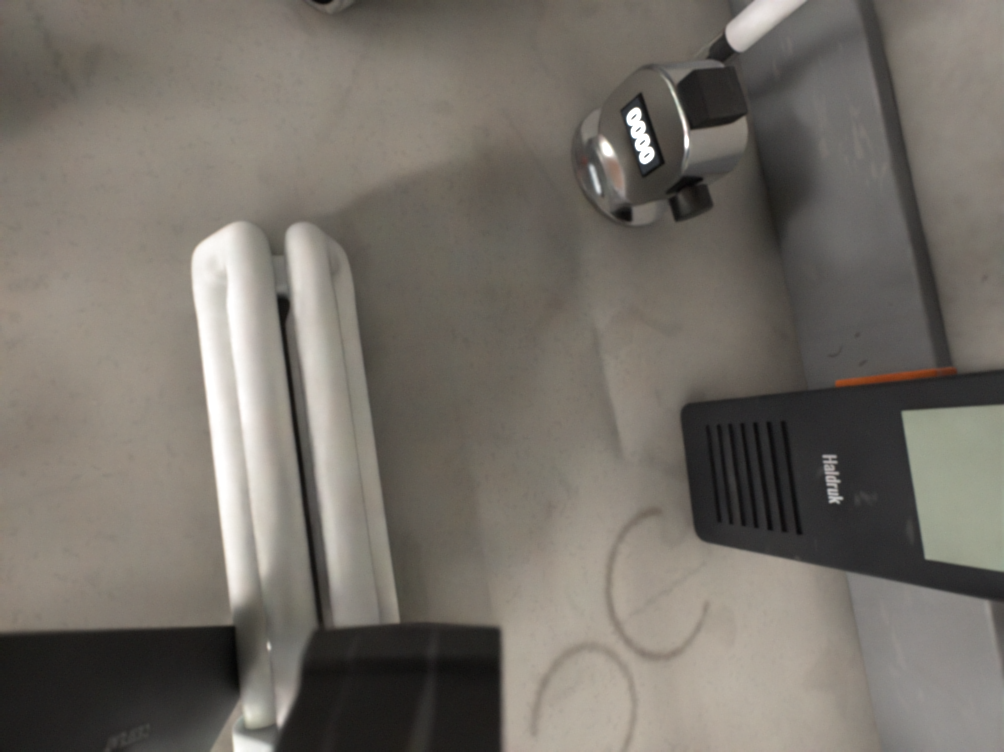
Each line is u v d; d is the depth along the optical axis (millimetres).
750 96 286
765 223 282
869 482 168
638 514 225
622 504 222
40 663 79
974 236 221
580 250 229
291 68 185
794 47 261
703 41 278
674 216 220
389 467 183
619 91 212
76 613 143
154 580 151
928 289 231
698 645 230
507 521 199
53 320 149
